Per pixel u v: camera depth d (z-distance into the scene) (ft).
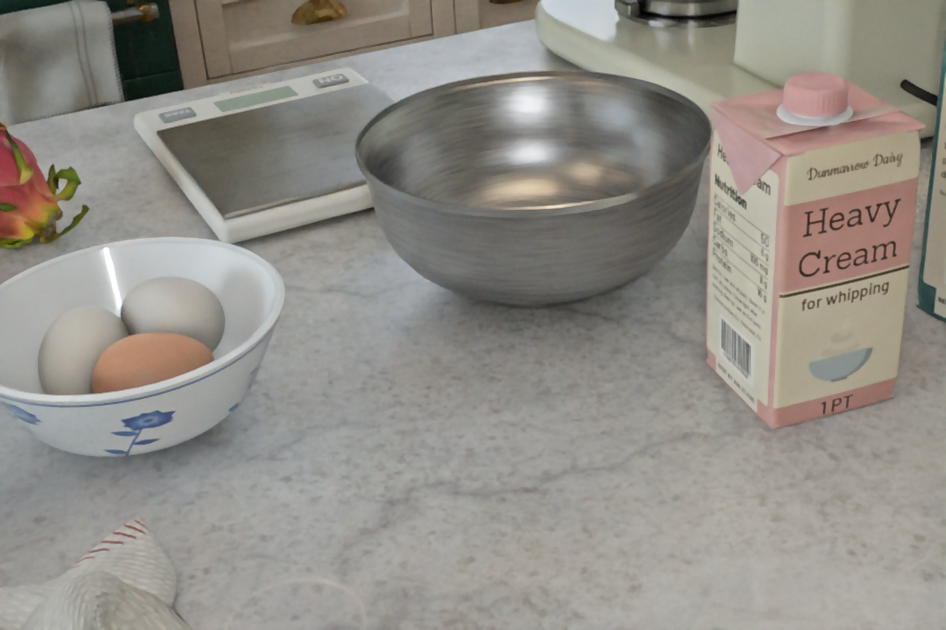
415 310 2.428
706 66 3.077
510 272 2.198
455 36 3.743
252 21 7.257
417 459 2.035
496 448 2.047
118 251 2.298
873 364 2.042
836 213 1.887
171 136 3.021
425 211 2.188
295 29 7.375
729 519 1.868
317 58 7.470
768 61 2.905
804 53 2.780
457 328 2.364
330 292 2.506
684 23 3.311
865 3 2.672
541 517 1.897
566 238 2.154
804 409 2.039
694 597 1.737
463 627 1.716
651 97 2.547
